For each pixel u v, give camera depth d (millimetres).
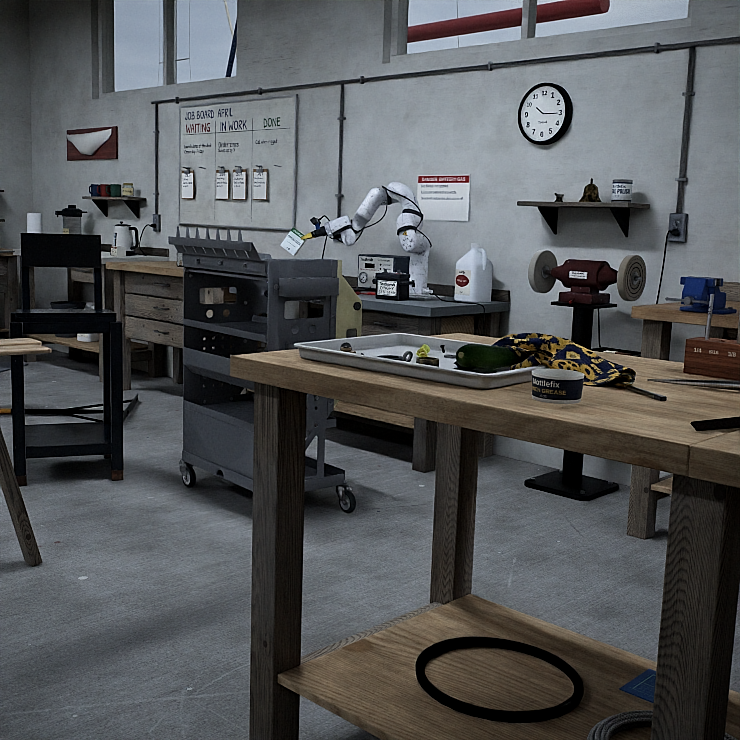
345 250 5582
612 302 4398
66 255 4440
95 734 2167
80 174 7584
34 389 6308
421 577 3193
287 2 5738
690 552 1330
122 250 6574
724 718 1390
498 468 4658
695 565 1326
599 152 4376
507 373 1654
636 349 4334
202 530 3595
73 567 3178
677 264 4161
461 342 2068
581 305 4121
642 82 4199
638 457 1328
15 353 3184
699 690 1339
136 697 2339
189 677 2449
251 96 6047
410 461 4738
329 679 2005
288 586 2012
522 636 2247
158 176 6837
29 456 4077
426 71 5015
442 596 2475
